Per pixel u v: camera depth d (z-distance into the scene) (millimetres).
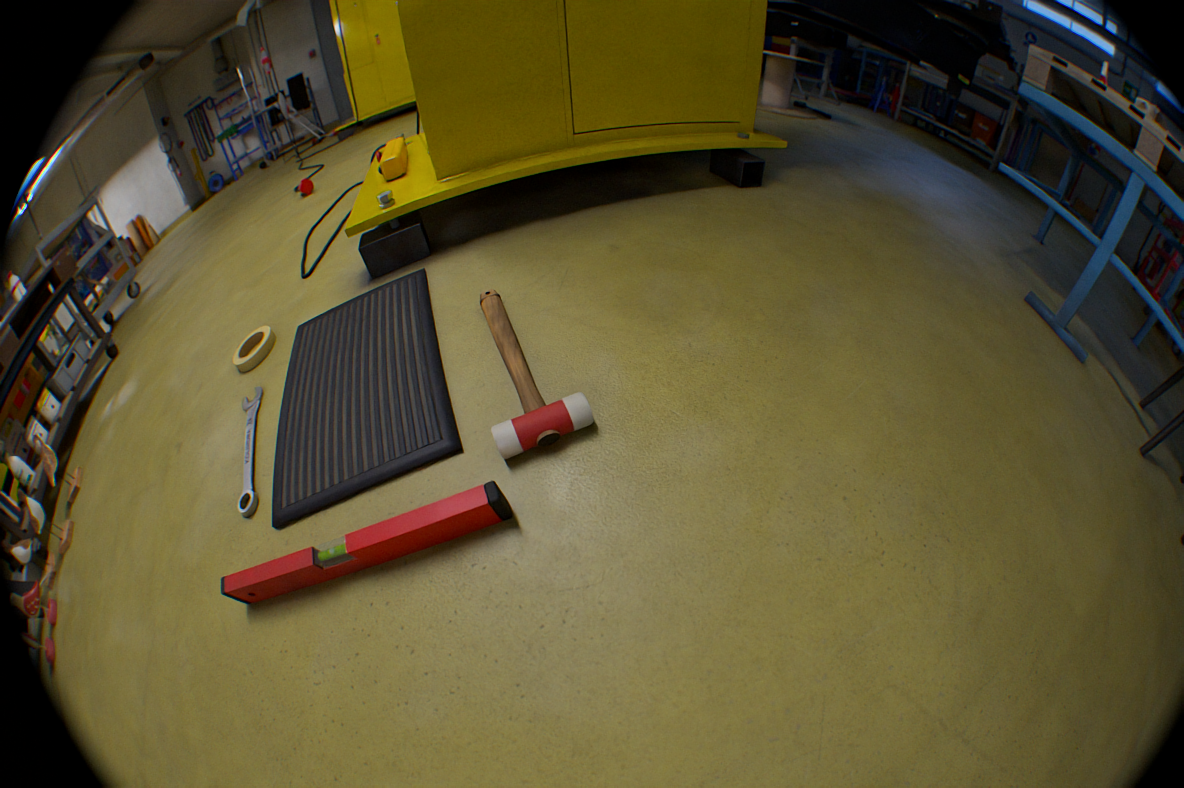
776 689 277
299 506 376
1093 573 254
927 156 1642
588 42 546
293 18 1906
